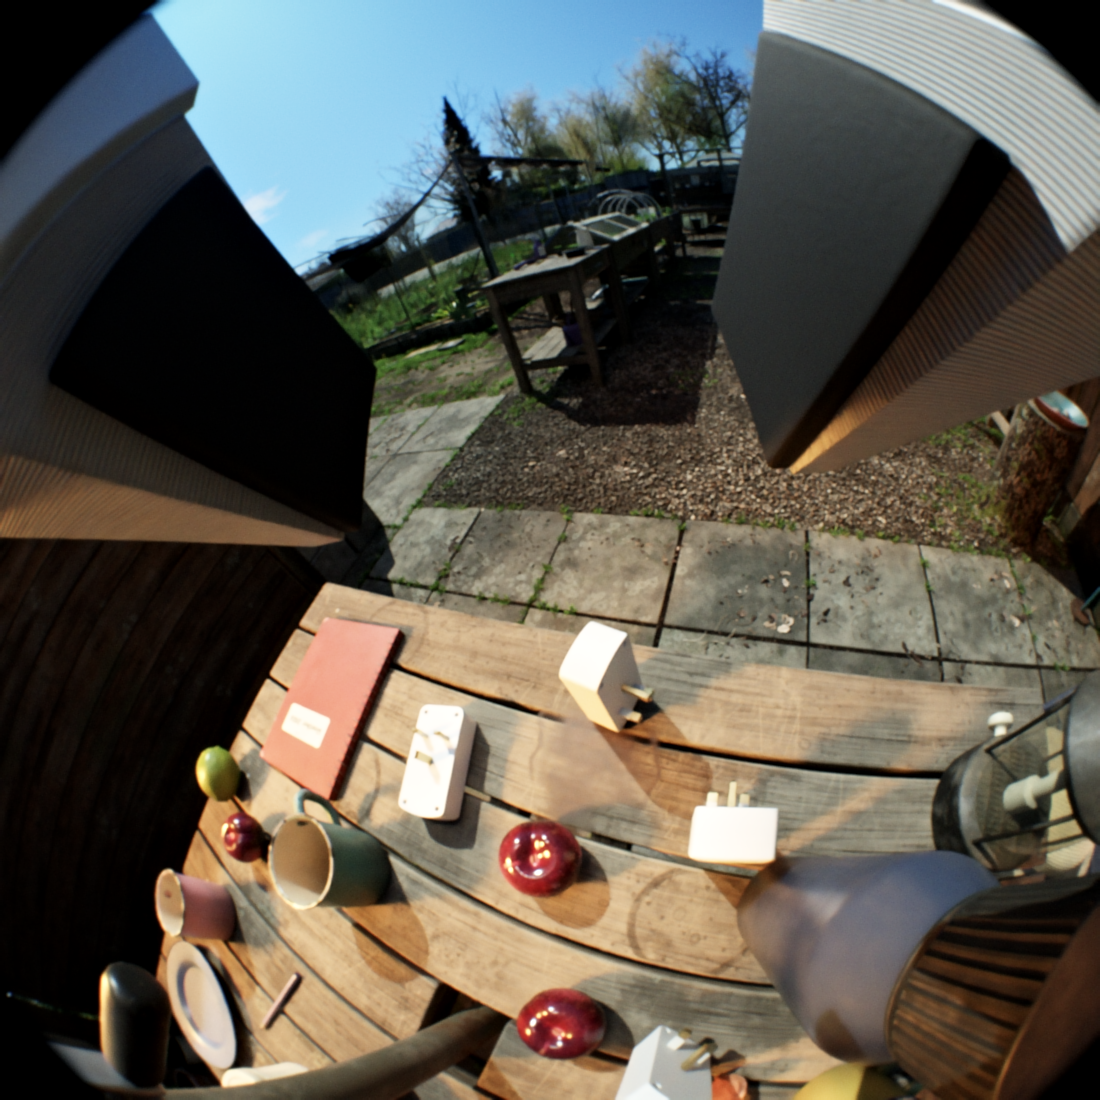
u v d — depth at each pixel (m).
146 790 0.755
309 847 0.260
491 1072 0.138
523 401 2.430
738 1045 0.127
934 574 0.999
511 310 4.355
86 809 0.489
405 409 3.034
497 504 1.796
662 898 0.222
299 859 0.245
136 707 0.784
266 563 1.316
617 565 1.384
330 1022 0.163
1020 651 0.724
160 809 0.789
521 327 3.773
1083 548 0.689
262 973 0.192
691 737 0.296
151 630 0.865
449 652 0.411
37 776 0.335
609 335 2.917
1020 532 0.886
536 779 0.306
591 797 0.286
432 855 0.277
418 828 0.295
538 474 1.850
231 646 1.178
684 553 1.342
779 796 0.246
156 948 0.501
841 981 0.052
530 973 0.200
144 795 0.742
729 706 0.303
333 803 0.324
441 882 0.271
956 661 0.817
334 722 0.373
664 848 0.247
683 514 1.467
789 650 1.026
